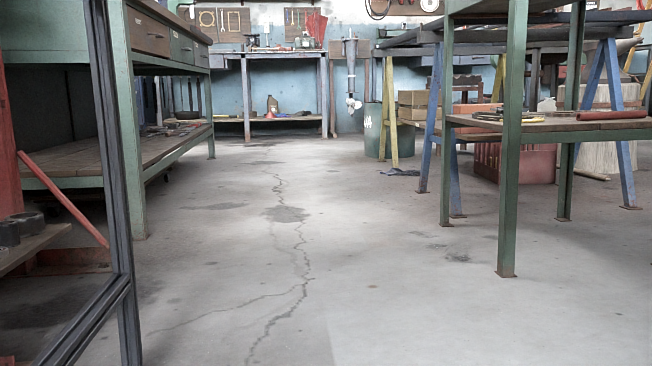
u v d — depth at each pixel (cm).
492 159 273.1
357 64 562.9
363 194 250.6
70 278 148.3
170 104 542.6
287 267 152.4
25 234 134.9
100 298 81.8
